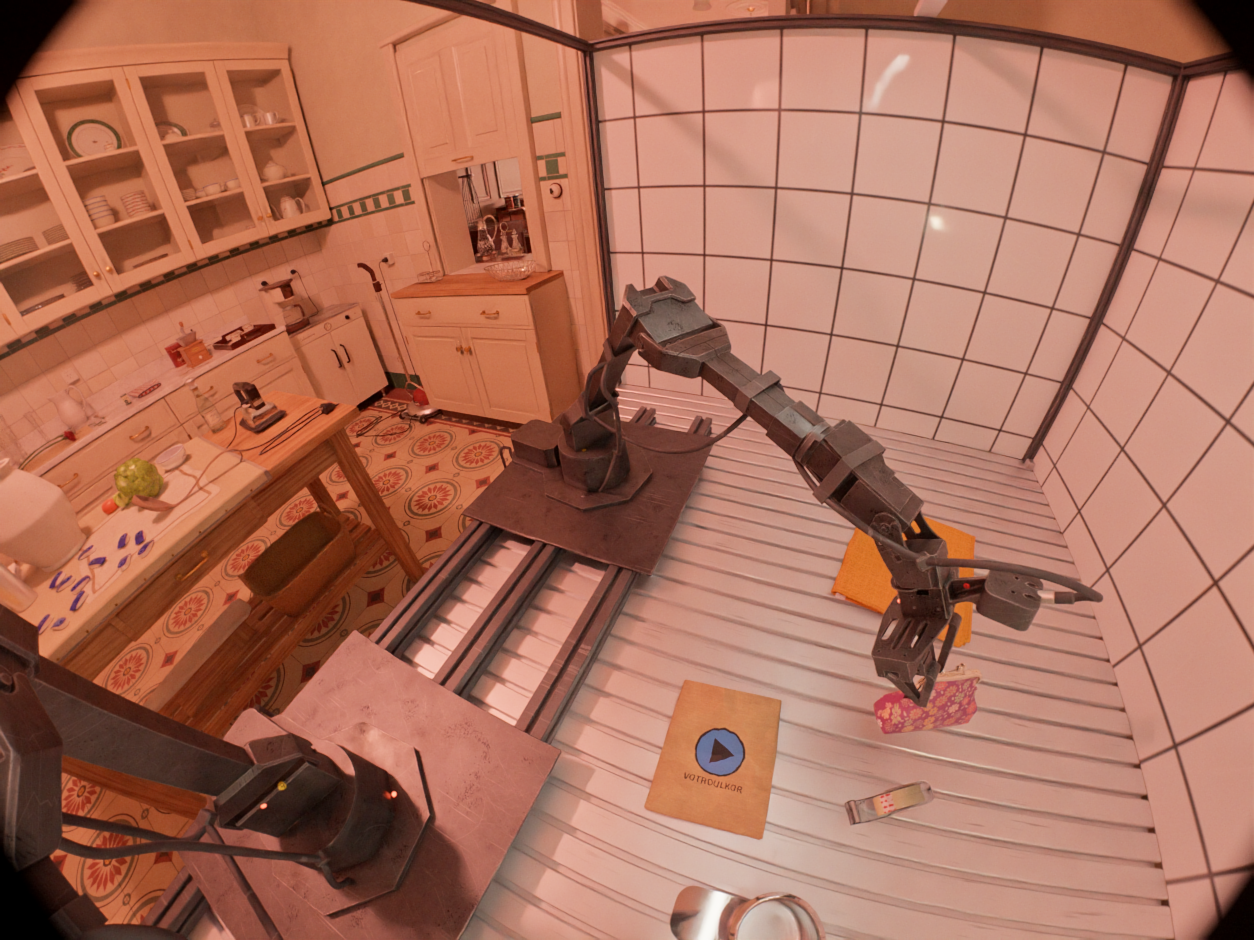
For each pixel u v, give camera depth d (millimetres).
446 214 2146
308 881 290
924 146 579
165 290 1684
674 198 830
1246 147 235
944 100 516
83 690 132
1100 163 449
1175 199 373
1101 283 556
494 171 3937
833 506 355
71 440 1198
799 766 430
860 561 644
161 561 699
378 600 1579
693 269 919
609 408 714
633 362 1144
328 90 1734
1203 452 344
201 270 1844
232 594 1590
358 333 2682
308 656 1362
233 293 2071
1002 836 321
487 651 550
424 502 2053
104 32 915
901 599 348
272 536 1898
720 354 433
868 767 416
